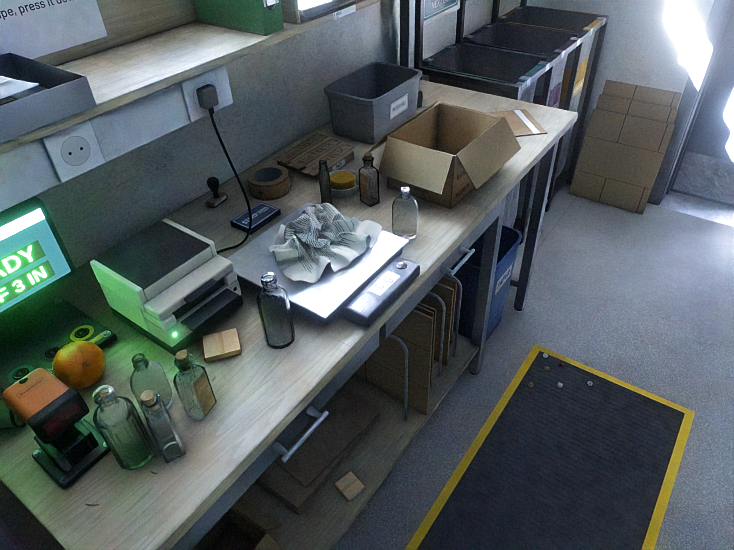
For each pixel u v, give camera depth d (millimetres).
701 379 2062
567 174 3117
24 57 946
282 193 1467
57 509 810
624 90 2765
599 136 2898
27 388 775
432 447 1881
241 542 1481
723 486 1734
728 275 2515
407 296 1175
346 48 1811
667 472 1773
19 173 862
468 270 1970
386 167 1399
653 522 1651
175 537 786
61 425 759
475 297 2031
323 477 1601
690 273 2535
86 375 946
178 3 1221
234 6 1167
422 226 1342
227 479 845
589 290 2470
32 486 841
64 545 769
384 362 1758
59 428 758
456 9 2260
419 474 1805
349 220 1218
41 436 741
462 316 2131
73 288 1207
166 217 1416
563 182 3076
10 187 858
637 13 2564
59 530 786
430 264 1226
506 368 2138
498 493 1739
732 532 1623
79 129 907
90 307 1156
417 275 1174
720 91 2672
